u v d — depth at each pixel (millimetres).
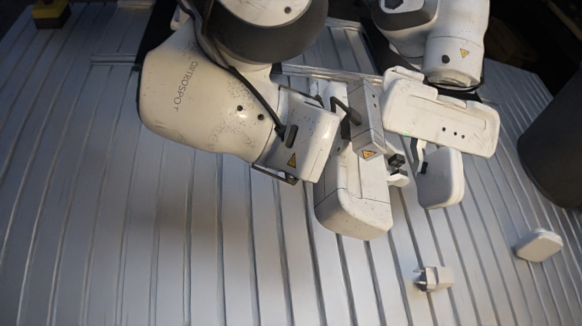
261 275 442
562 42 1622
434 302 478
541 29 2357
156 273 417
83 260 386
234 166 526
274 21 204
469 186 643
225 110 283
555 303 533
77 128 489
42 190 418
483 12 393
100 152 478
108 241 410
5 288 332
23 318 330
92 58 557
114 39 625
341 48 787
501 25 2262
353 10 2556
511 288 526
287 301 442
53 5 570
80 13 652
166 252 425
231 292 419
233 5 196
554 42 2247
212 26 207
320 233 499
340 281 464
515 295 519
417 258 526
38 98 499
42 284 352
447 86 460
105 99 535
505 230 598
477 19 392
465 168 663
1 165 416
